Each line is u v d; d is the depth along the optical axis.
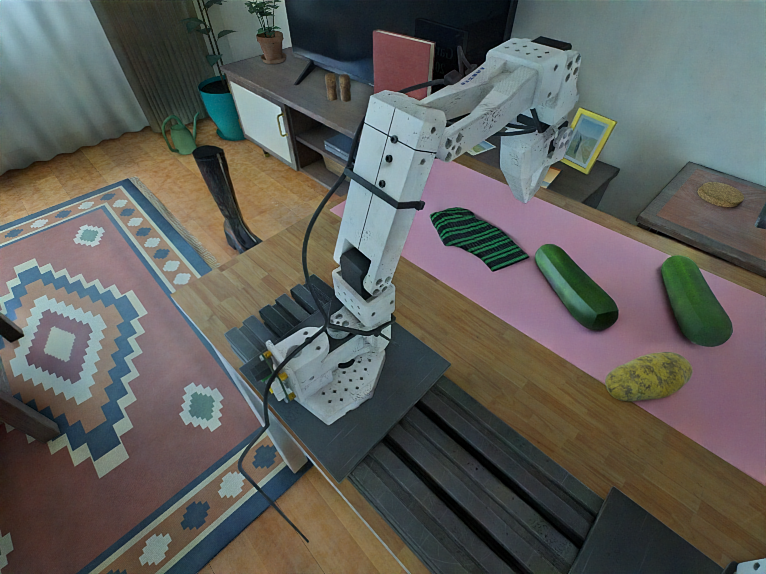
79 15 1.970
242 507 0.996
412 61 1.178
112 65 2.195
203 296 0.523
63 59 2.041
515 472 0.327
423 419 0.360
